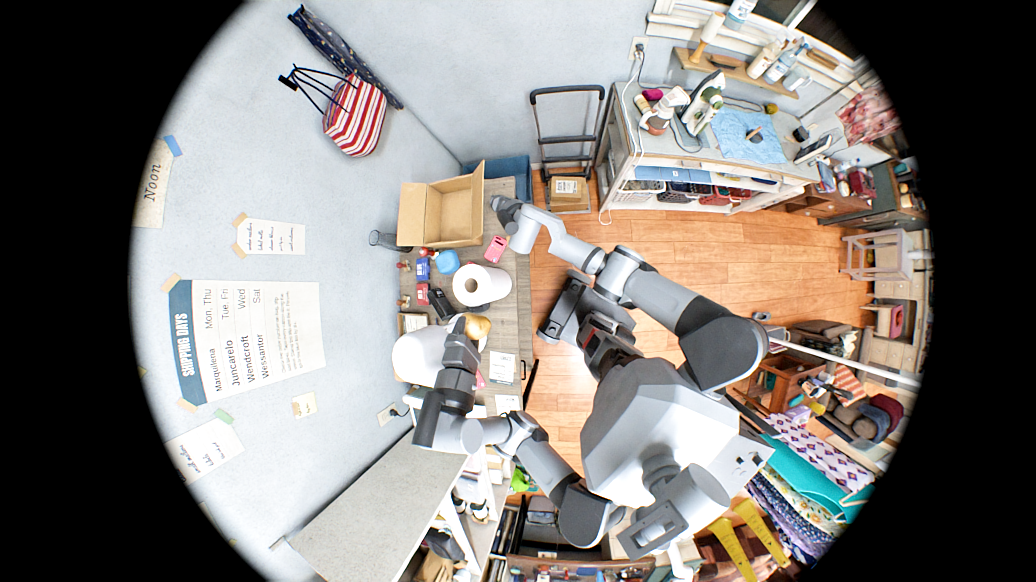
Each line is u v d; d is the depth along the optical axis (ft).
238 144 0.623
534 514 4.779
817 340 2.546
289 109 0.943
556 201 4.765
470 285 1.963
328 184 1.608
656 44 1.549
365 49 1.365
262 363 0.916
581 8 1.248
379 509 1.133
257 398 0.799
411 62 1.794
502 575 2.804
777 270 4.127
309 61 0.907
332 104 1.290
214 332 0.578
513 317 2.536
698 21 1.027
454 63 1.976
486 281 1.798
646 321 4.929
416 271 2.696
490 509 2.713
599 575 2.457
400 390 2.656
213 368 0.523
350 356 1.905
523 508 5.315
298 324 1.322
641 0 1.022
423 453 2.106
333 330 1.727
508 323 2.547
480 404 2.623
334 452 1.344
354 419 1.746
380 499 1.253
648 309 1.152
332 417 1.475
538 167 5.265
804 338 2.969
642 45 1.589
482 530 2.453
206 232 0.530
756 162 1.920
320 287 1.606
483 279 1.802
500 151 4.477
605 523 0.674
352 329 1.991
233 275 0.754
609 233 5.086
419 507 1.288
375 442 1.939
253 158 0.779
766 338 0.690
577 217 5.218
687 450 0.642
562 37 1.670
